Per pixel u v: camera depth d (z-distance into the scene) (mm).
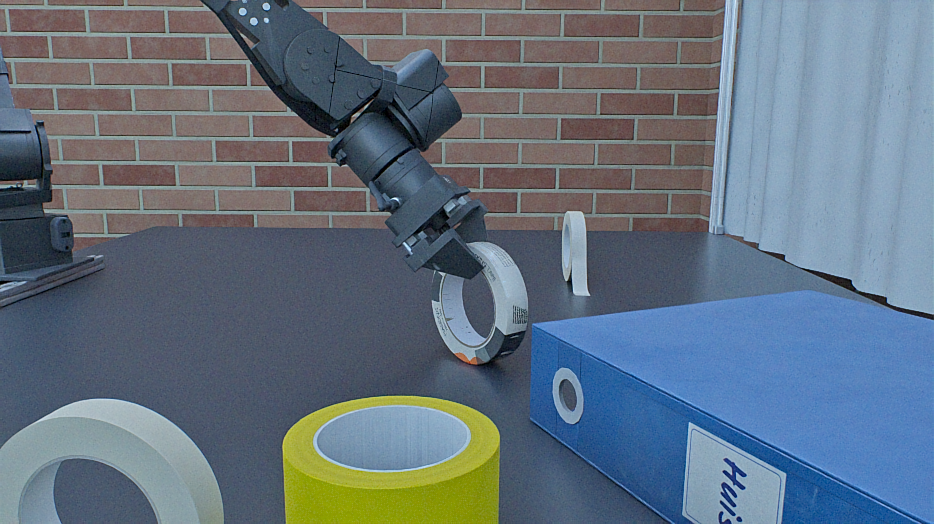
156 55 1837
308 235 1422
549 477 448
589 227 1926
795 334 498
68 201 1908
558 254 1233
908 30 892
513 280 620
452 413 394
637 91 1858
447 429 394
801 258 1135
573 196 1909
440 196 612
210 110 1864
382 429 405
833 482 298
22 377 616
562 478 447
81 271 1019
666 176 1900
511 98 1860
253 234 1429
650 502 410
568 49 1837
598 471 457
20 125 901
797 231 1149
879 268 947
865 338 490
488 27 1826
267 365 652
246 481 440
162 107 1862
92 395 577
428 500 318
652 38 1832
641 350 460
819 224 1100
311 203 1911
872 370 425
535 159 1890
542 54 1839
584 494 428
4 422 524
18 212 923
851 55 1024
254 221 1920
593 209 1916
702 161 1893
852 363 438
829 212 1081
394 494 313
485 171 1896
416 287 972
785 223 1247
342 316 822
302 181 1900
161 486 291
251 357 674
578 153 1888
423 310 851
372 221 1921
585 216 1920
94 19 1819
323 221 1920
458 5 1815
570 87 1855
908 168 866
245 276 1034
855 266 1004
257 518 399
